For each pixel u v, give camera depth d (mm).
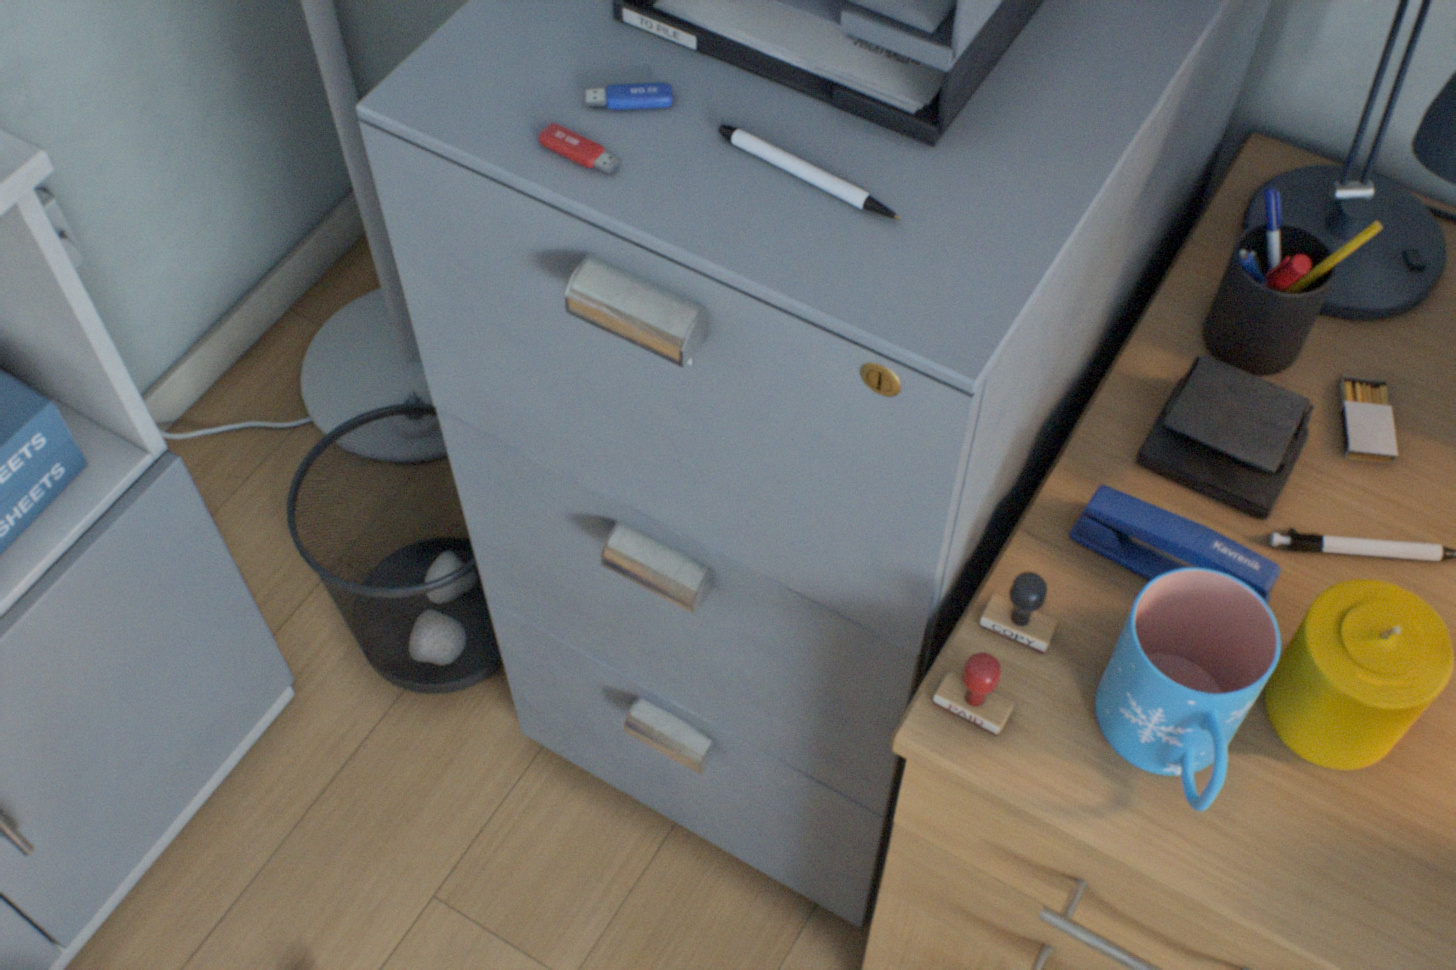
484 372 1229
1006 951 1307
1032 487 1335
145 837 1723
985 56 1036
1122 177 1043
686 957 1739
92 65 1771
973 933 1317
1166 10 1102
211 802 1844
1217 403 1174
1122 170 1030
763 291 955
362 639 1964
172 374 2116
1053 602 1145
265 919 1764
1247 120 1450
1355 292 1288
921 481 1015
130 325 2018
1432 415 1242
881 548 1103
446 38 1085
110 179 1874
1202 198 1512
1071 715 1093
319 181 2236
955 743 1081
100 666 1514
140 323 2033
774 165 1014
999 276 959
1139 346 1283
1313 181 1359
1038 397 1141
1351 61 1348
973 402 932
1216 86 1254
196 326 2136
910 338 931
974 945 1336
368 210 1924
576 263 1043
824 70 1058
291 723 1902
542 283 1085
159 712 1640
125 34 1794
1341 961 994
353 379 2170
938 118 1017
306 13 1681
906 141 1026
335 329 2234
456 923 1761
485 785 1856
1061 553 1169
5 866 1519
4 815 1482
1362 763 1062
